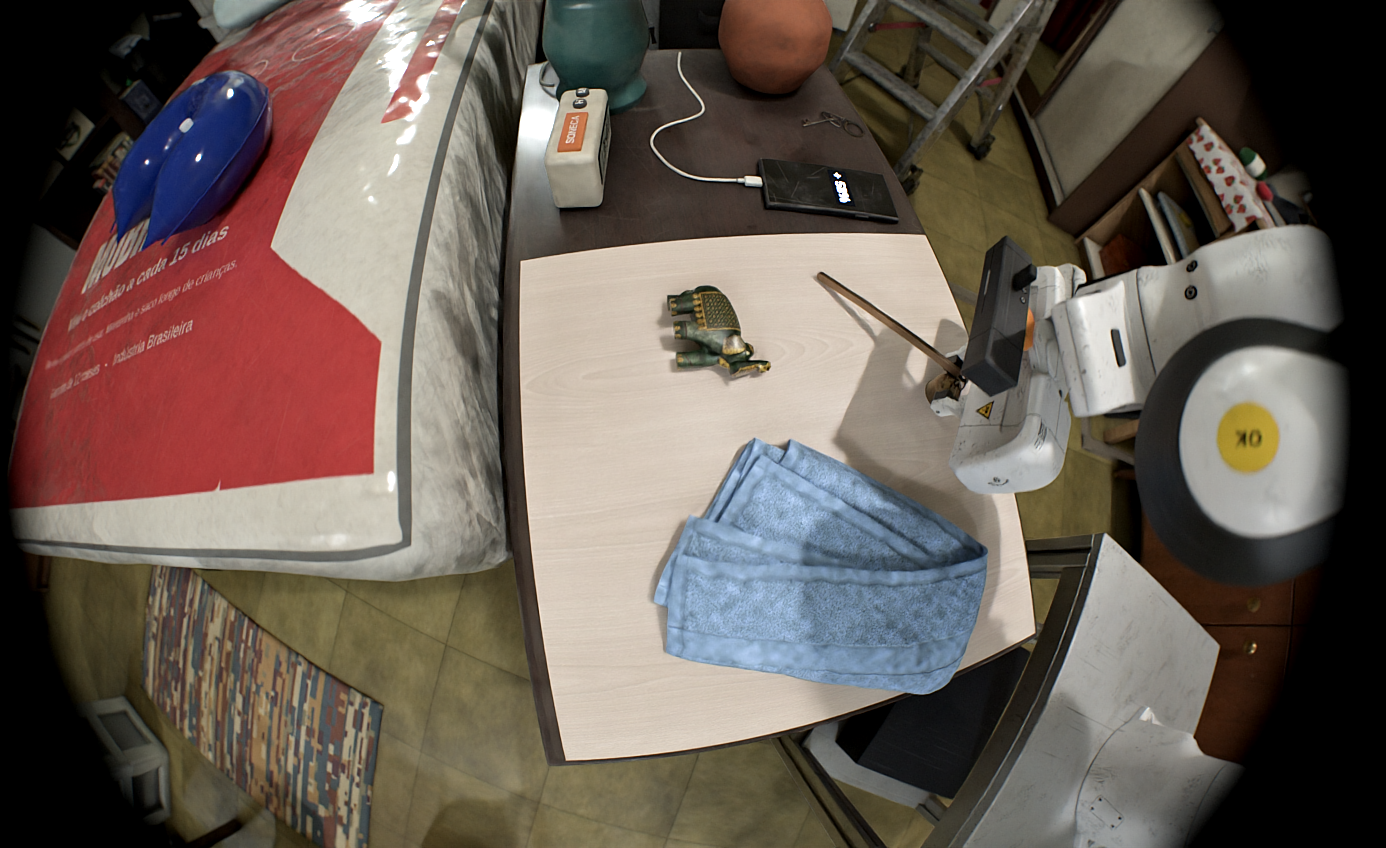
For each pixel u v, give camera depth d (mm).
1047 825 223
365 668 760
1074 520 924
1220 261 106
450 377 284
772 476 307
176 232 243
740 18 382
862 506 309
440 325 279
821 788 478
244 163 270
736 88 490
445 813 663
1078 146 1088
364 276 248
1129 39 694
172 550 190
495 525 323
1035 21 675
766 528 300
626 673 287
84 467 191
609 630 296
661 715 277
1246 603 378
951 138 1373
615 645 293
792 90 481
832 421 351
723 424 347
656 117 462
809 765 549
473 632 812
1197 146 575
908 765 540
